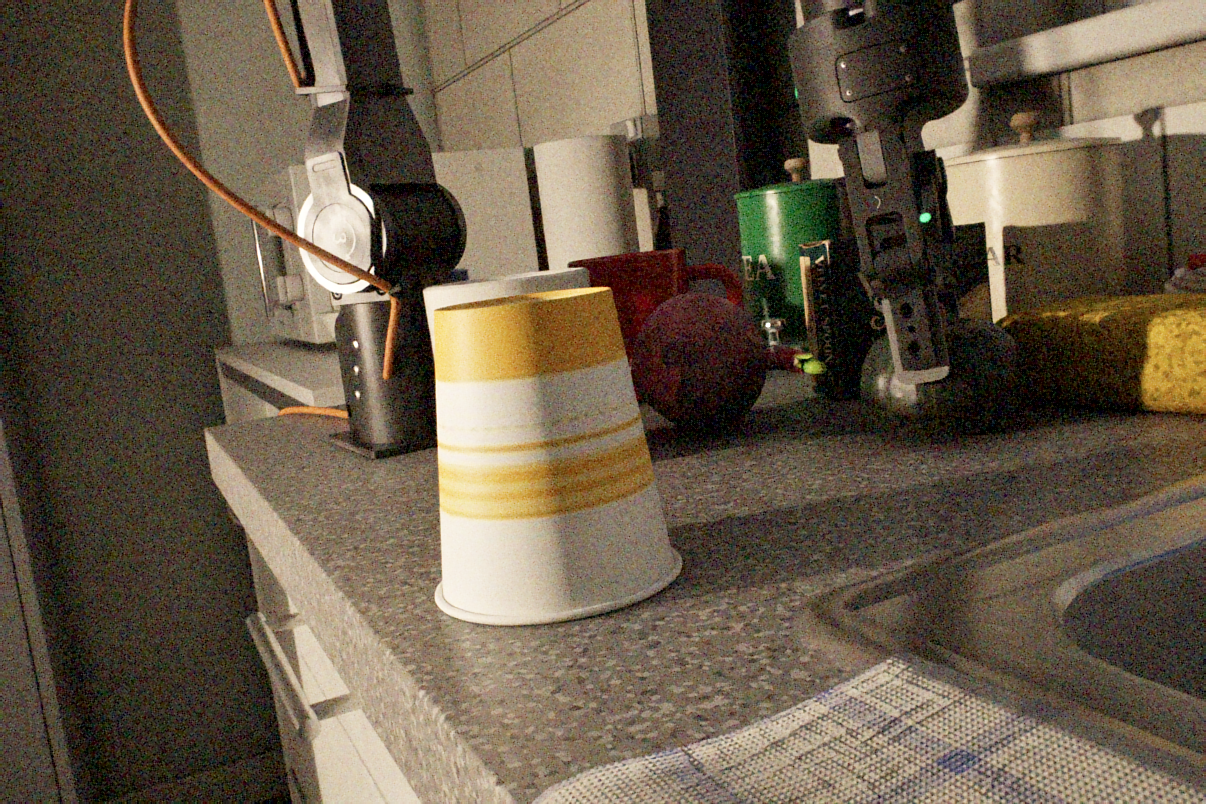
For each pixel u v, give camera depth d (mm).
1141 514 331
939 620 269
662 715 240
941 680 230
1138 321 473
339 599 361
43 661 1524
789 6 1094
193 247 2005
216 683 2076
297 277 1554
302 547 427
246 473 603
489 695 262
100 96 1919
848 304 595
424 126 2183
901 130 454
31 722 1523
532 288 476
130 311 1965
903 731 215
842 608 281
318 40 598
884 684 234
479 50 1905
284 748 2055
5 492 1489
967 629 261
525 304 306
